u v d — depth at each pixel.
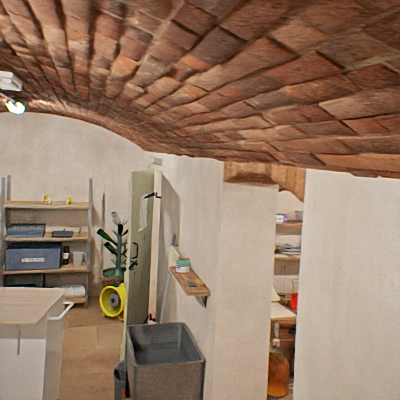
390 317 1.160
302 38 0.715
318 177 1.517
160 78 1.428
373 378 1.226
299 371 1.626
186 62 1.128
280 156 1.676
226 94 1.281
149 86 1.668
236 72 1.022
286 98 1.065
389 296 1.164
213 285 2.714
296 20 0.668
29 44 1.599
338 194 1.396
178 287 3.722
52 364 3.487
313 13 0.628
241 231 2.632
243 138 1.759
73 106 3.844
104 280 5.781
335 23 0.628
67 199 5.756
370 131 0.980
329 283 1.436
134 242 3.952
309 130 1.210
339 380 1.381
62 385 4.016
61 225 6.075
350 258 1.328
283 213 3.983
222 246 2.611
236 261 2.642
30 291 3.565
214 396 2.688
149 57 1.211
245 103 1.271
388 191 1.174
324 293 1.465
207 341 2.811
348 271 1.337
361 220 1.280
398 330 1.133
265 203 2.652
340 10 0.591
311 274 1.549
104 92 2.352
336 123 1.035
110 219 6.228
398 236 1.134
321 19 0.634
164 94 1.655
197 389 2.797
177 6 0.793
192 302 3.226
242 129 1.616
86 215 6.142
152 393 2.724
